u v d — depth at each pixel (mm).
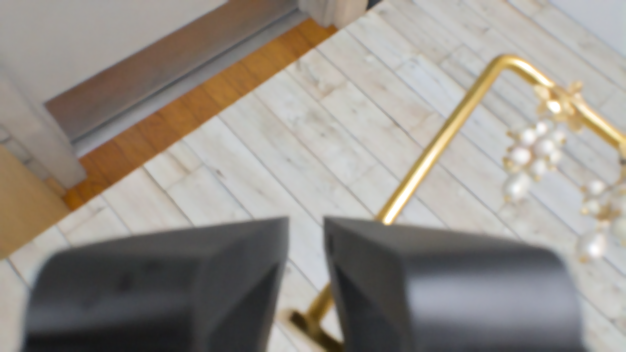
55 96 1190
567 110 150
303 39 1573
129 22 1175
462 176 476
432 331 53
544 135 145
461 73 528
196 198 445
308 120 489
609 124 153
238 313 100
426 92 514
